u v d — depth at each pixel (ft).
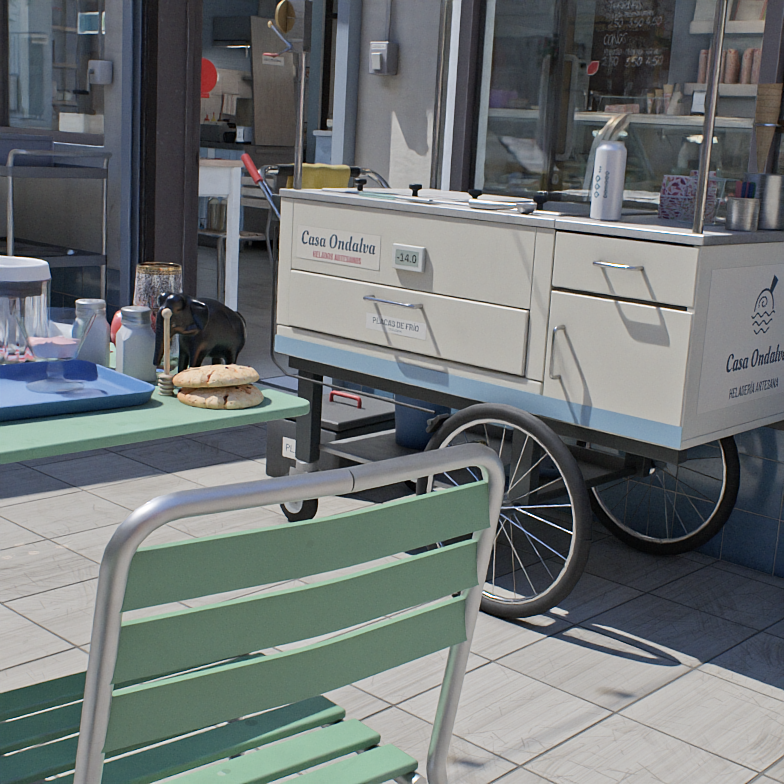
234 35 41.494
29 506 11.120
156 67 15.613
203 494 3.129
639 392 8.284
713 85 7.746
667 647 8.828
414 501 3.665
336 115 13.082
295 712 4.545
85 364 5.331
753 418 8.864
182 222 16.357
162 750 4.216
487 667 8.314
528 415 8.785
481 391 9.220
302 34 10.167
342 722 4.509
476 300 9.241
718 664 8.585
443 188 12.691
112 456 12.909
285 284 10.585
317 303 10.311
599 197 8.589
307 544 3.404
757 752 7.359
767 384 8.930
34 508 11.073
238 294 25.598
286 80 33.993
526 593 9.713
